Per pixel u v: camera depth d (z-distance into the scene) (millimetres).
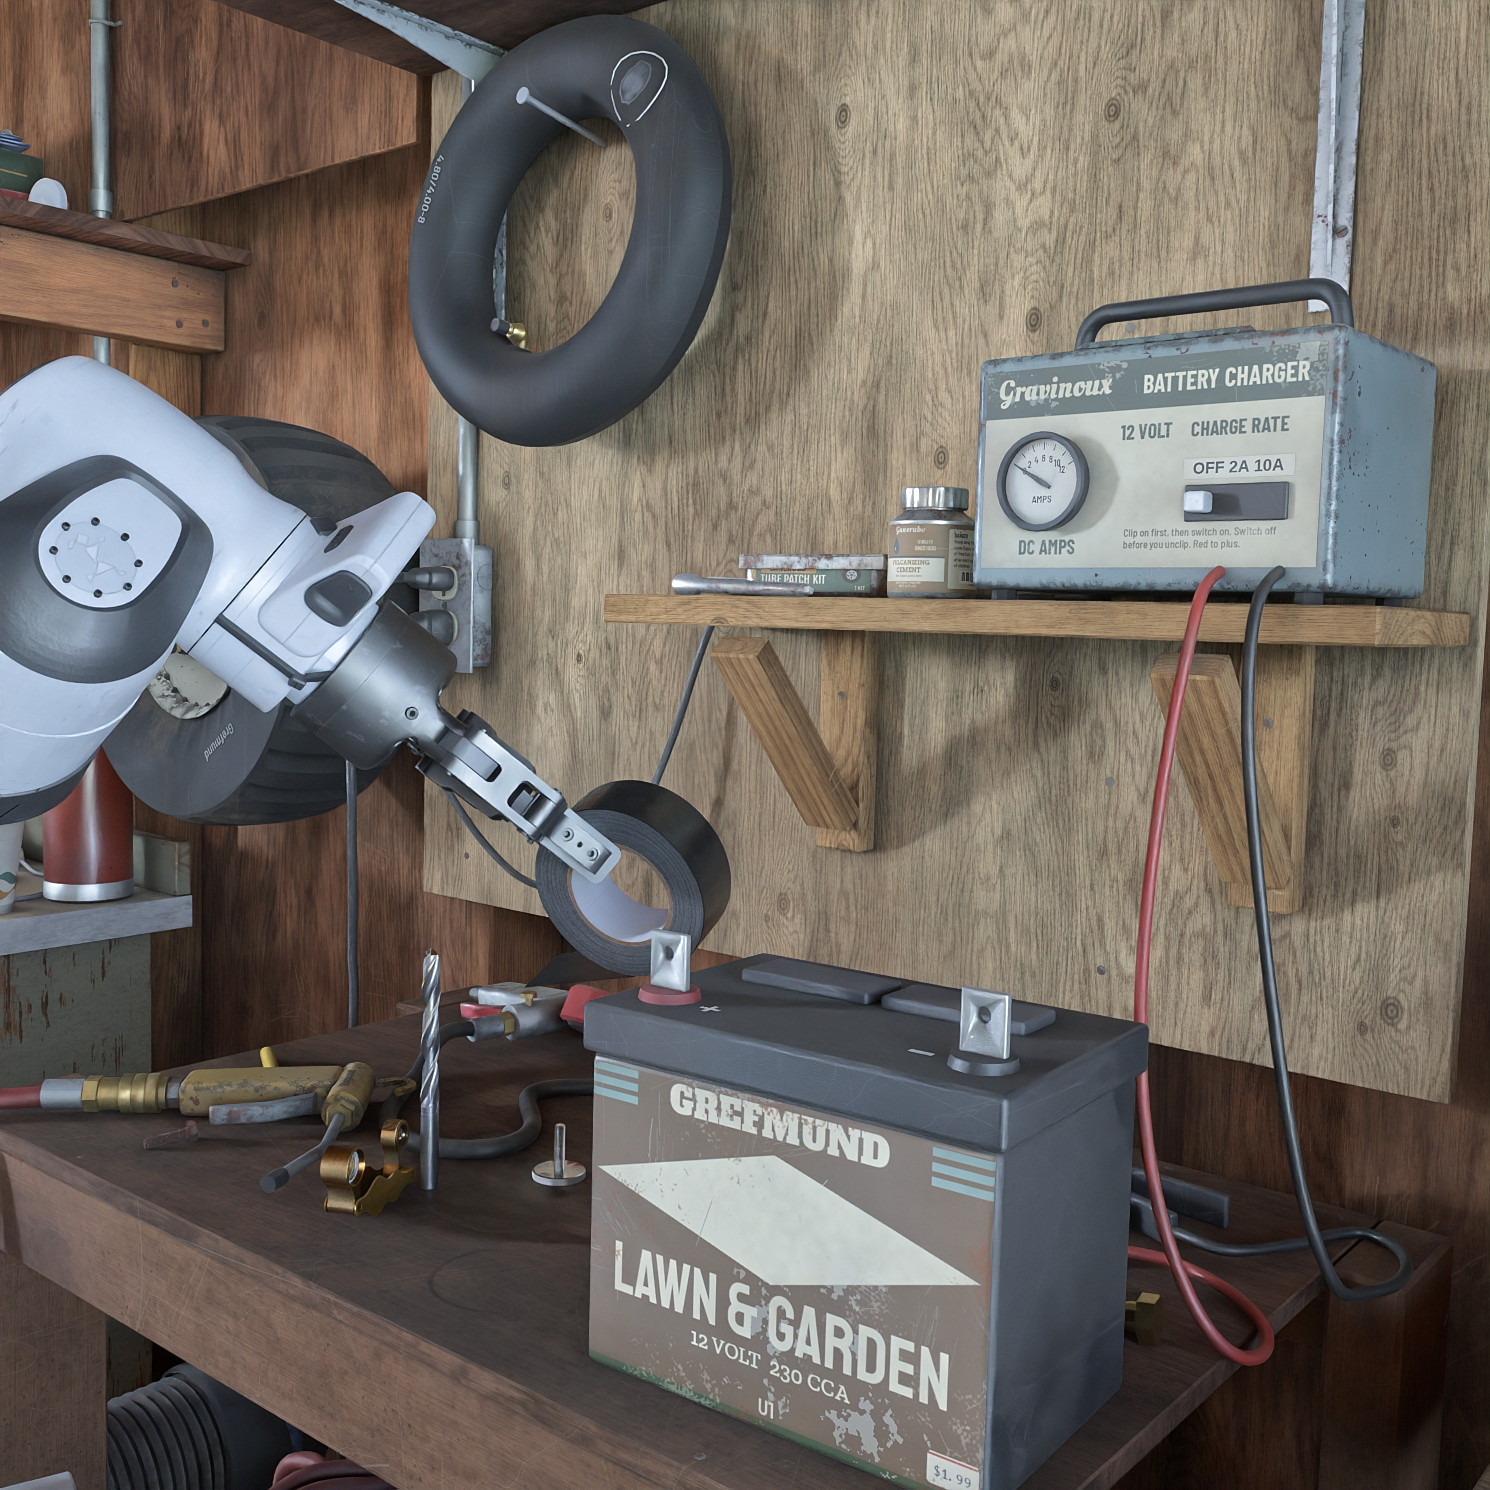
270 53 1499
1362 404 733
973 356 1014
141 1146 897
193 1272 788
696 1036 606
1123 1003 966
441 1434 666
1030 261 985
